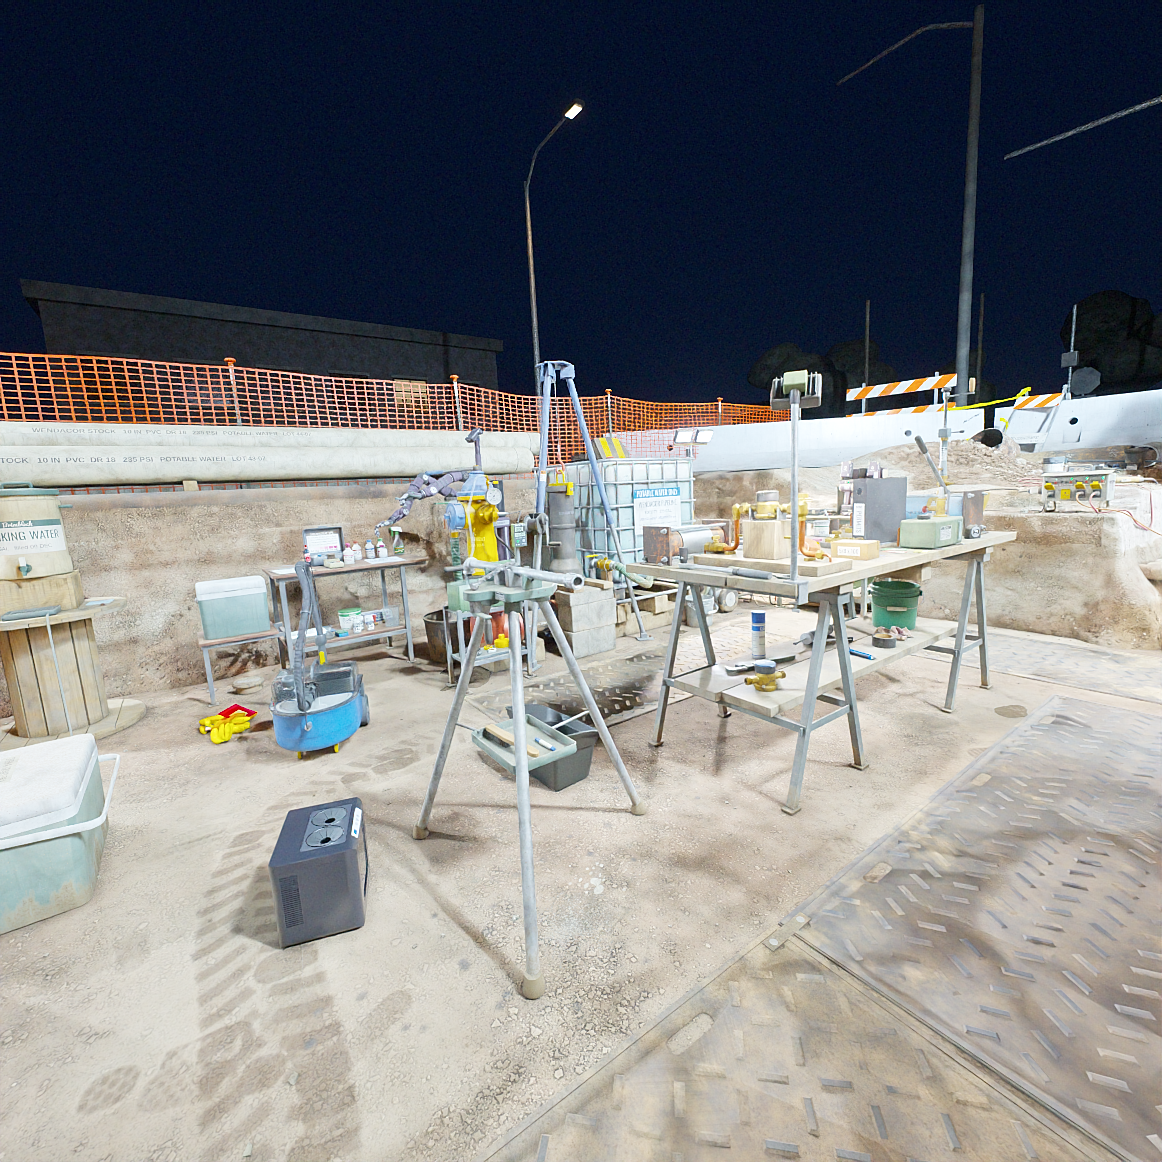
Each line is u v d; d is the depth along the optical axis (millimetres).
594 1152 1008
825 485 6069
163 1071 1200
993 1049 1152
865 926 1482
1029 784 2105
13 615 2752
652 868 1756
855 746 2261
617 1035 1227
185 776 2523
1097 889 1569
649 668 3671
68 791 1683
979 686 3073
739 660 2672
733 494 6655
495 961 1438
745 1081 1115
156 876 1840
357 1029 1272
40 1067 1222
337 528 4248
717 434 9339
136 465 4204
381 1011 1313
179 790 2399
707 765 2380
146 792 2396
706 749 2524
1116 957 1351
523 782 1447
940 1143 995
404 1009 1315
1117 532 3654
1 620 2774
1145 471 6403
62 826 1668
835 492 5804
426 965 1436
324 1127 1076
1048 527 3923
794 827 1925
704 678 2450
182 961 1489
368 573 4882
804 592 1811
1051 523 3911
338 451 5055
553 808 2116
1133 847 1732
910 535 2487
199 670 3885
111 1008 1358
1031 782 2118
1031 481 5885
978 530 2741
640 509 4446
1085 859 1691
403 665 4032
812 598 2069
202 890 1761
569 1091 1110
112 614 3840
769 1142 1007
